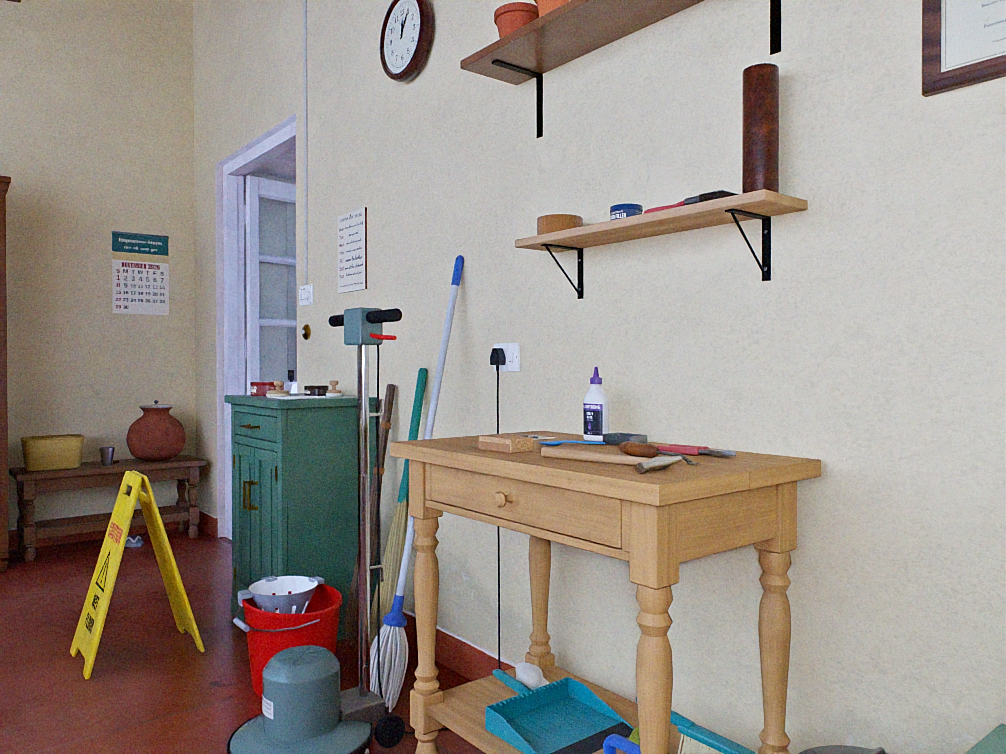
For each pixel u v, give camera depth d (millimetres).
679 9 1685
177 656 2522
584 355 1945
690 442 1685
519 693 1693
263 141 3765
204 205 4381
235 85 3959
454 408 2406
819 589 1450
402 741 1953
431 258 2504
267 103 3615
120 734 1992
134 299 4325
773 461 1395
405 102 2626
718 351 1625
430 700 1718
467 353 2349
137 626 2810
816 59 1446
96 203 4202
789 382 1495
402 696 2217
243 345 4273
